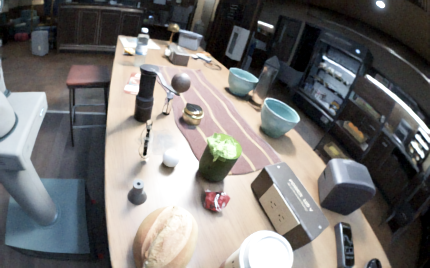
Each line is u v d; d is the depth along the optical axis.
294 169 0.509
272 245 0.184
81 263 0.682
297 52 4.431
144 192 0.331
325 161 2.117
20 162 0.338
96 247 0.813
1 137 0.332
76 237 0.623
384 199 1.400
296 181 0.358
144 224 0.237
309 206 0.294
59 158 1.289
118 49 1.122
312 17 3.699
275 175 0.366
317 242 0.274
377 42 2.018
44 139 1.389
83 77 1.233
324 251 0.247
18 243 0.436
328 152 1.677
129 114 0.568
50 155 1.276
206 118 0.652
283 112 0.698
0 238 0.510
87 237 0.646
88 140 1.568
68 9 2.769
